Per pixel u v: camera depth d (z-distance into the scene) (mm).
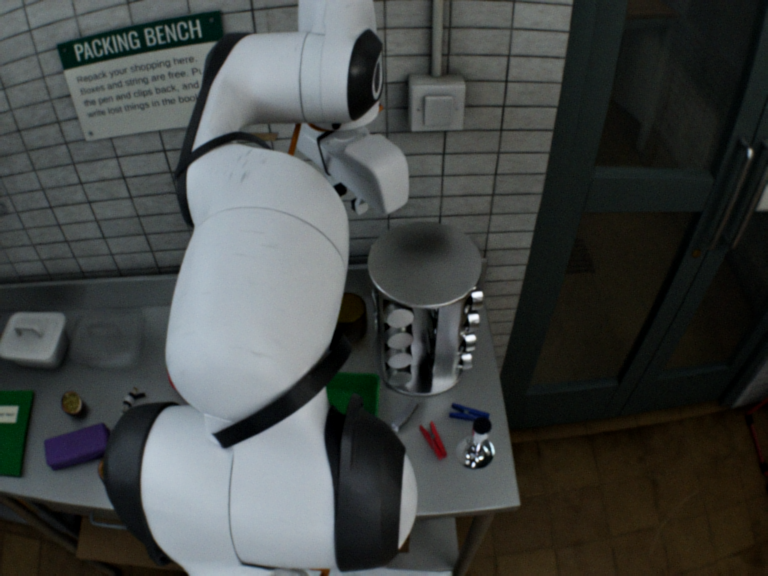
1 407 1045
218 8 796
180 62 854
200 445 339
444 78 898
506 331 1442
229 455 334
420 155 1036
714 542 1602
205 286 322
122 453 338
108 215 1089
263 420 316
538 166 1063
